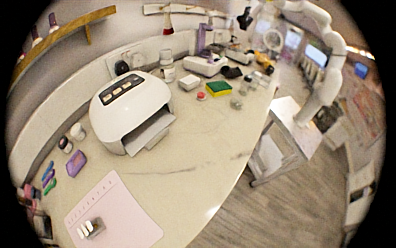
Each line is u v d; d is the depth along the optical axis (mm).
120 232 128
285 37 3675
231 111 331
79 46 164
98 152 226
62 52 123
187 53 589
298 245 456
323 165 1060
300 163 441
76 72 192
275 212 797
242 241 655
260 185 995
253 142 270
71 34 112
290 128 507
